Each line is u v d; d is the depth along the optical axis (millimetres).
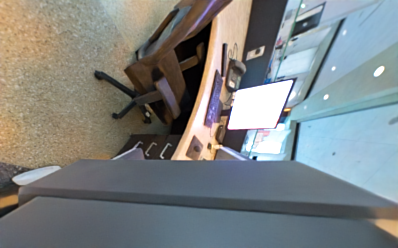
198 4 282
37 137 658
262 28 864
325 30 5972
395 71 1990
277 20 809
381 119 2568
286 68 8156
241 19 755
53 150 726
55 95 669
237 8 659
